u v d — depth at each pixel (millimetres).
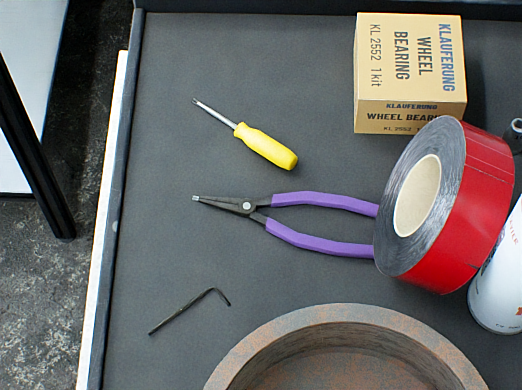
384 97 881
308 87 961
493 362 827
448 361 725
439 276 770
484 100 951
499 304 788
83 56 2142
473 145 760
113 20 2186
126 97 951
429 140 824
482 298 809
